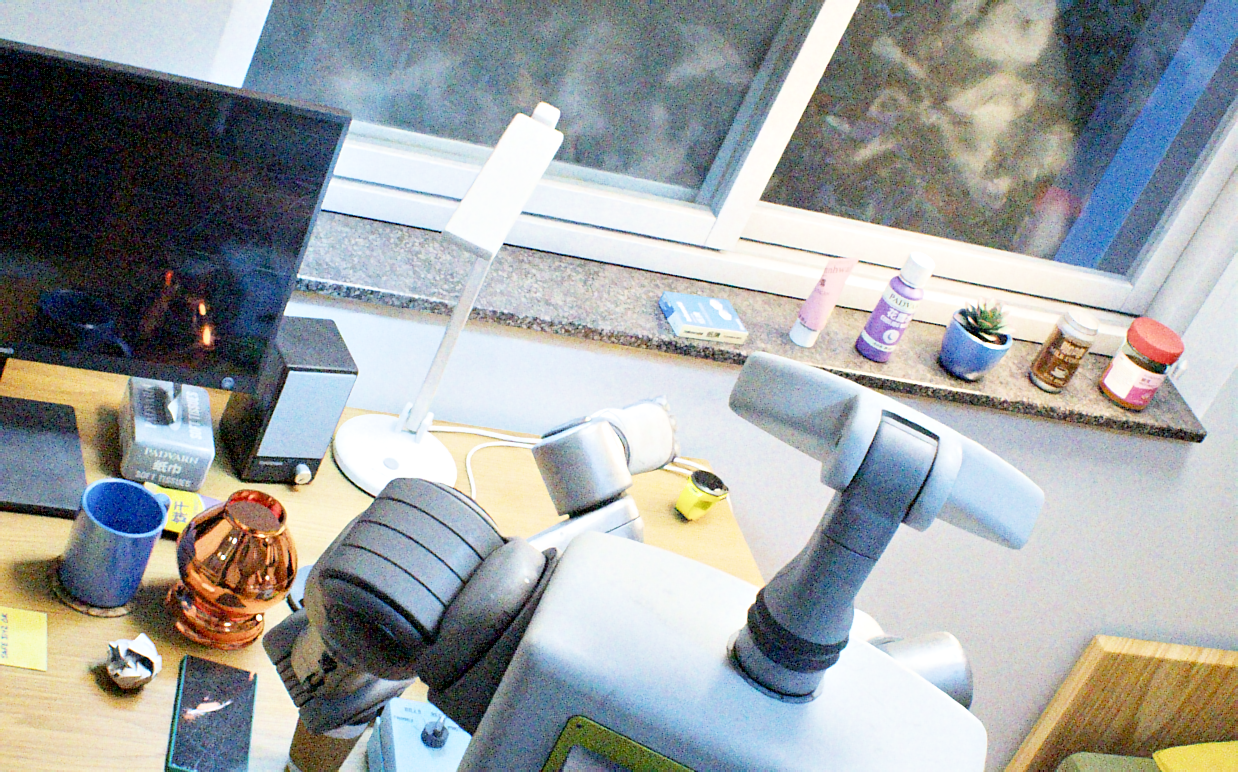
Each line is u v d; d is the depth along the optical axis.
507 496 2.704
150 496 2.305
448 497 1.613
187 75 2.413
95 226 2.297
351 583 1.601
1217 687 3.429
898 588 3.195
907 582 3.192
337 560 1.606
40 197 2.262
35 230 2.280
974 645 3.312
